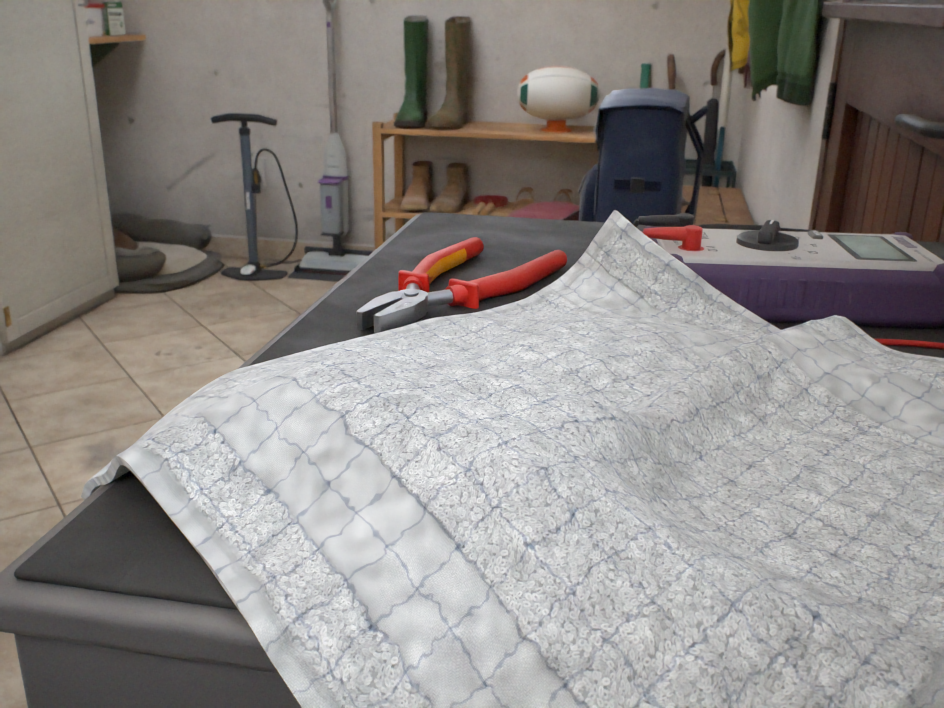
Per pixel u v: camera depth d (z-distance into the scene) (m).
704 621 0.274
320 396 0.350
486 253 0.713
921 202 1.169
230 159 3.802
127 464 0.338
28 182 2.839
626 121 1.949
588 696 0.271
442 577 0.292
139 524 0.343
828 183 1.667
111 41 3.433
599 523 0.295
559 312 0.565
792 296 0.557
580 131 3.314
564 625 0.278
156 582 0.310
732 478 0.374
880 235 0.618
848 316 0.559
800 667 0.266
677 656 0.271
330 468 0.327
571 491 0.302
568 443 0.324
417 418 0.331
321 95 3.637
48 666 0.322
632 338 0.499
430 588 0.291
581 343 0.491
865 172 1.486
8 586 0.313
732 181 3.187
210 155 3.813
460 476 0.308
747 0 2.707
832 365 0.448
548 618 0.280
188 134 3.799
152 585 0.308
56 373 2.706
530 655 0.276
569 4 3.348
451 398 0.351
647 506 0.318
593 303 0.569
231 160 3.803
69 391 2.586
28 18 2.778
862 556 0.324
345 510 0.316
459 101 3.374
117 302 3.328
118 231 3.707
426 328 0.535
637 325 0.520
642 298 0.565
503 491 0.301
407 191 3.502
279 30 3.580
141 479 0.332
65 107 2.986
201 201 3.892
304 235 3.856
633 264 0.564
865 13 1.269
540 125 3.455
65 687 0.324
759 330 0.530
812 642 0.269
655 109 1.929
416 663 0.280
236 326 3.111
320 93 3.635
